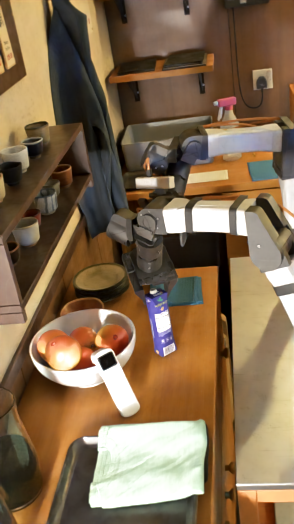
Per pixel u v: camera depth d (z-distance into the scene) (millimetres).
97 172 2038
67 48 1887
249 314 1644
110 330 1443
